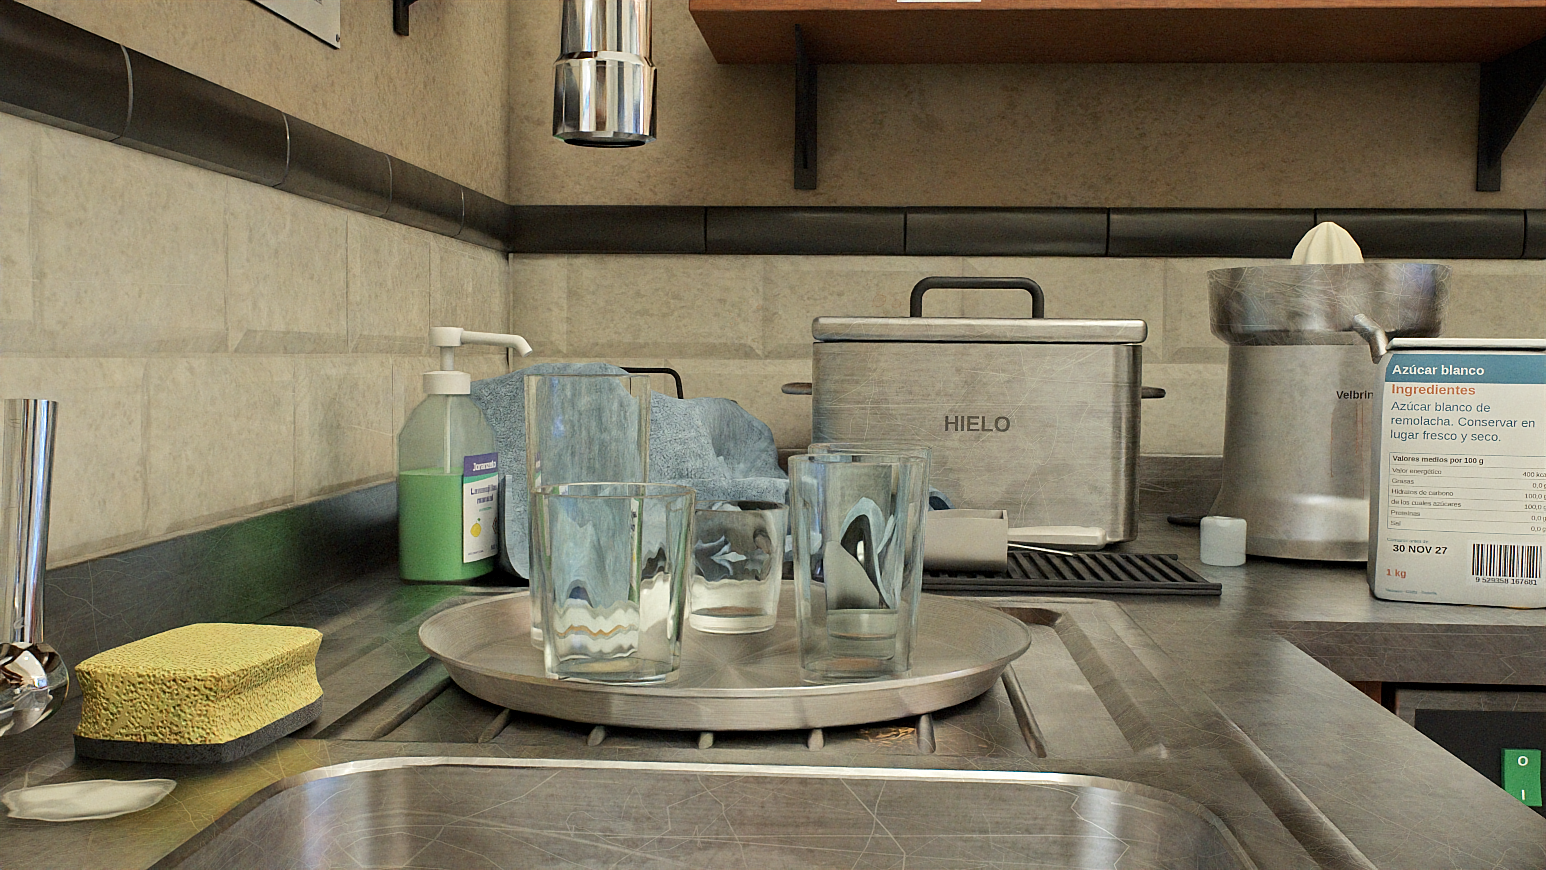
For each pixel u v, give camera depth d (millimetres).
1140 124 1492
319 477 1021
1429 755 591
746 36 1379
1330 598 979
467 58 1372
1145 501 1486
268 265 928
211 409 852
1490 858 469
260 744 574
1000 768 557
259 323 916
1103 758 597
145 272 773
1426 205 1479
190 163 827
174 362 812
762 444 1322
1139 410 1226
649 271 1531
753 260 1526
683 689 604
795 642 813
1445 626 889
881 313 1518
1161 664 742
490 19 1452
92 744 555
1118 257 1503
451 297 1330
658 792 559
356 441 1092
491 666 743
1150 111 1491
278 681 597
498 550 1042
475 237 1392
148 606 729
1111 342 1213
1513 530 945
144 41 769
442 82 1295
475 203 1378
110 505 741
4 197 647
